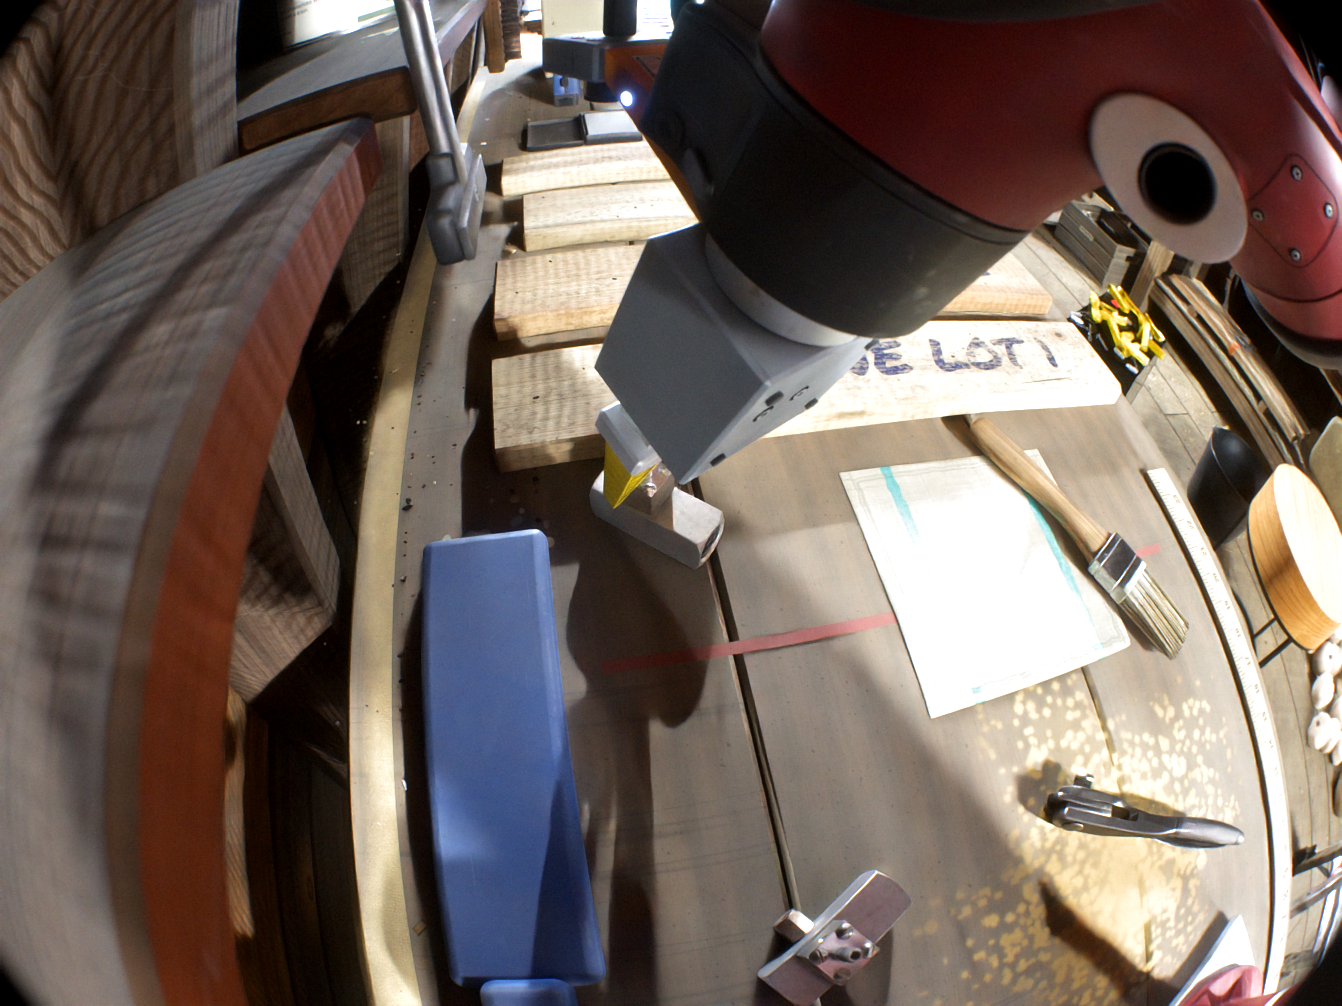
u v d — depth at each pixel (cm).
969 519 37.0
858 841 26.2
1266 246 7.2
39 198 9.7
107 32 6.4
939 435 41.2
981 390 41.0
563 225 52.8
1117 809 24.2
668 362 20.2
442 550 33.5
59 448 5.9
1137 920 20.6
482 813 25.5
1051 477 39.2
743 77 11.9
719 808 27.5
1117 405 44.3
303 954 40.9
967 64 7.5
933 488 38.4
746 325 17.5
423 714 28.4
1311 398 144.6
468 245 17.1
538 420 38.5
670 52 13.3
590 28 84.0
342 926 55.2
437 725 27.8
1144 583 32.2
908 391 40.5
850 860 25.7
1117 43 5.3
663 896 24.9
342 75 17.2
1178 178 10.9
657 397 21.8
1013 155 8.8
